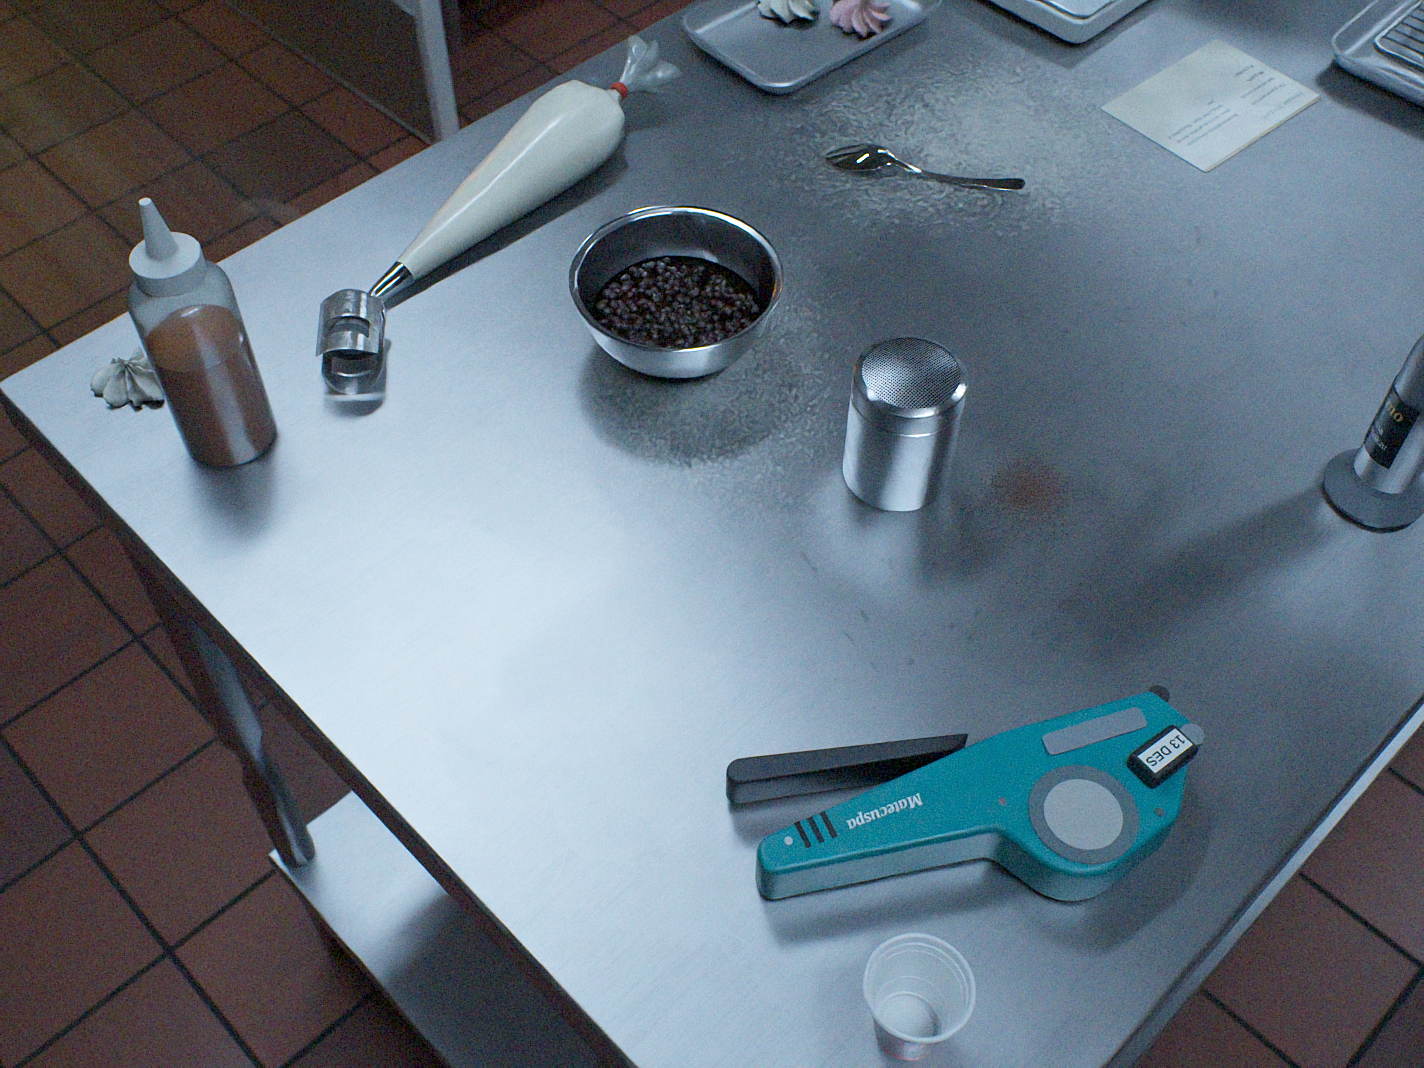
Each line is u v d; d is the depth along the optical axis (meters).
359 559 0.906
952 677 0.856
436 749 0.826
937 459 0.898
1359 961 1.690
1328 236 1.091
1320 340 1.025
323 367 0.988
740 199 1.115
